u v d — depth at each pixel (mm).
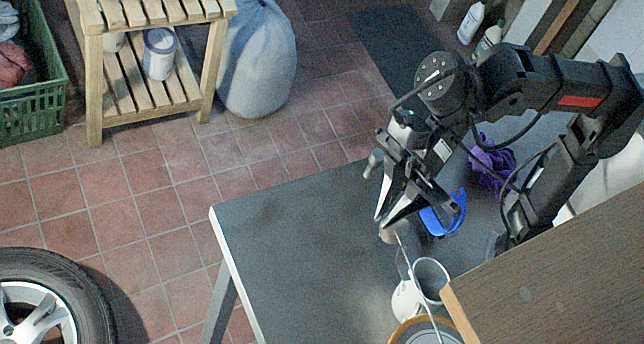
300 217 1086
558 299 590
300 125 2430
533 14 2699
